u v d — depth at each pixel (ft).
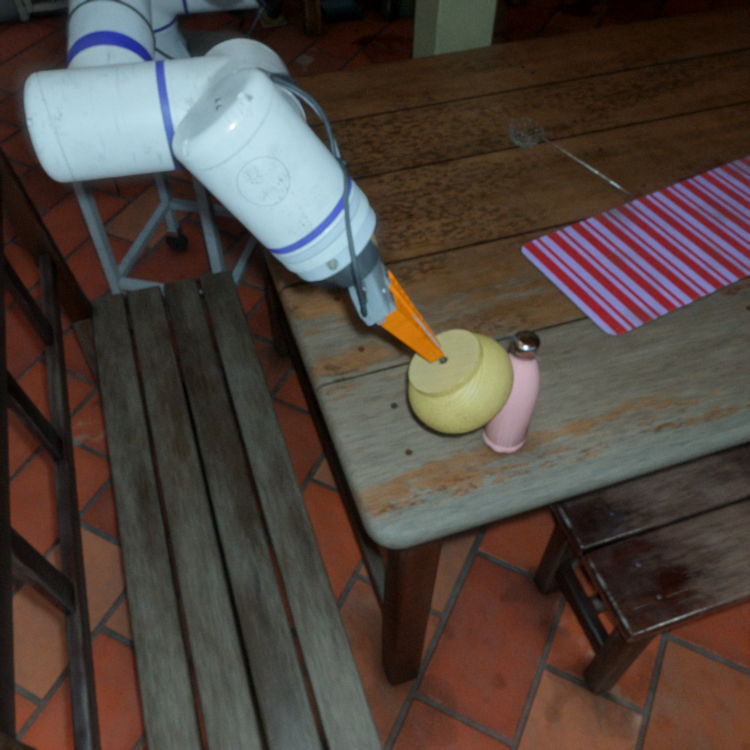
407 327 2.443
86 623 3.306
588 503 4.348
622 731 4.911
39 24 11.443
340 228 2.085
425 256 4.097
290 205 1.992
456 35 7.241
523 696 5.052
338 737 3.518
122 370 4.989
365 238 2.159
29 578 2.928
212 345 5.148
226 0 5.071
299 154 1.953
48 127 2.121
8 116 9.741
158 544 4.160
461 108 5.075
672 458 3.261
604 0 12.102
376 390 3.464
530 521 5.919
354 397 3.436
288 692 3.649
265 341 7.180
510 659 5.213
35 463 6.248
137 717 4.952
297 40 11.149
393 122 4.957
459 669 5.166
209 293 5.477
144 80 2.159
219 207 7.446
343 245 2.112
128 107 2.144
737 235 4.194
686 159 4.693
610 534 4.218
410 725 4.928
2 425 3.075
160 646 3.790
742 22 5.936
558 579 5.193
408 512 3.047
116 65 2.207
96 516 5.925
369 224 2.172
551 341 3.672
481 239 4.174
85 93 2.130
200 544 4.161
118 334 5.202
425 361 2.733
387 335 3.694
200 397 4.844
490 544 5.787
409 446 3.260
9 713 2.359
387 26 11.486
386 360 3.587
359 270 2.262
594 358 3.601
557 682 5.112
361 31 11.351
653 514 4.303
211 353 5.094
